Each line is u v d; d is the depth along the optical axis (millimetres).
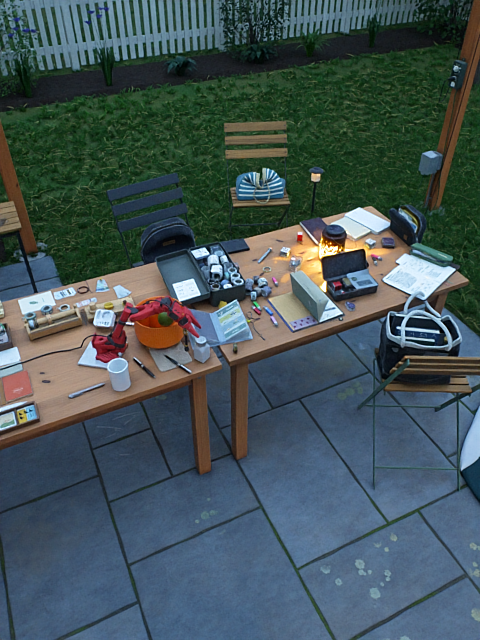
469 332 3285
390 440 2687
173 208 3101
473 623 2053
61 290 2413
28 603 2117
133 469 2569
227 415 2811
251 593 2139
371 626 2050
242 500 2445
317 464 2586
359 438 2698
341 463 2589
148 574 2198
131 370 2040
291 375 3023
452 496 2454
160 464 2589
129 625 2054
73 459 2613
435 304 2552
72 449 2657
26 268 3808
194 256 2474
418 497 2452
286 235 2748
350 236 2716
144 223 3034
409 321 2278
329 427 2750
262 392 2935
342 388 2948
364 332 3288
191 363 2066
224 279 2399
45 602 2119
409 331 2263
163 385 1991
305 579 2180
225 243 2670
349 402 2874
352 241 2703
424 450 2642
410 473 2546
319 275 2489
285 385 2966
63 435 2721
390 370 2163
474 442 2633
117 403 1943
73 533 2331
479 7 3445
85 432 2739
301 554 2257
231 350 2119
